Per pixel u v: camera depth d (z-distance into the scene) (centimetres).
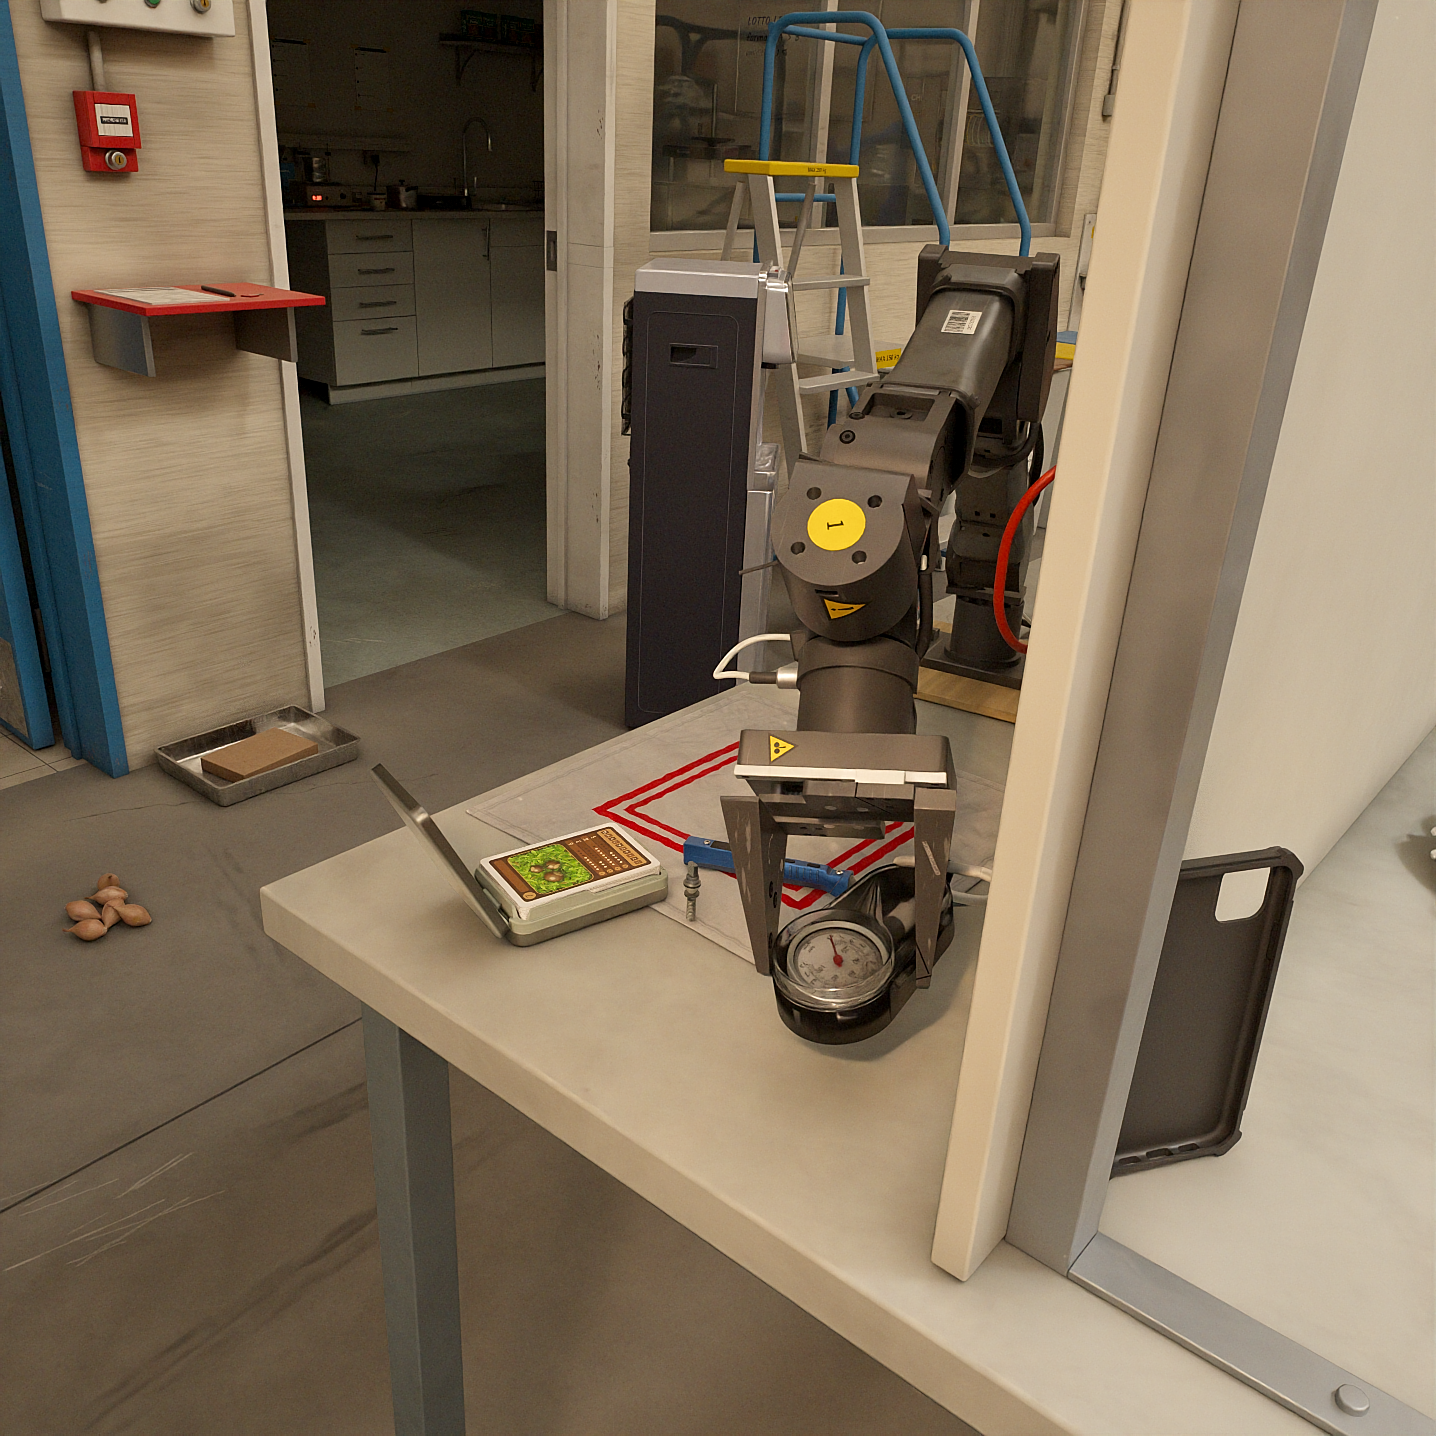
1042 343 82.6
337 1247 161.0
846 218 340.6
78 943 216.9
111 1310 150.9
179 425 259.7
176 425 259.2
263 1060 192.3
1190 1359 51.7
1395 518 74.2
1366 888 86.7
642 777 96.2
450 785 275.6
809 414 424.8
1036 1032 51.5
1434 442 76.2
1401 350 63.6
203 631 277.7
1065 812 46.3
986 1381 50.8
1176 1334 52.3
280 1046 195.4
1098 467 40.1
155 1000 204.0
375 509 469.7
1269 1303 54.5
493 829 88.1
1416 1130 64.8
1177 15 35.0
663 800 92.9
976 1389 51.3
